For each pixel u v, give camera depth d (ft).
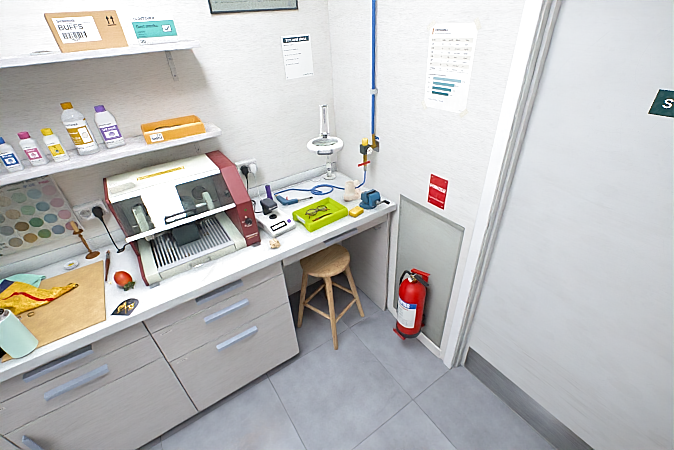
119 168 4.700
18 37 3.569
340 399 5.755
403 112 4.800
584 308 3.752
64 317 3.791
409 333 6.046
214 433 5.381
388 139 5.301
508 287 4.568
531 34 3.001
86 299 4.027
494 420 5.324
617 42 2.692
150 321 4.096
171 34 3.906
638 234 3.053
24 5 3.489
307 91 5.839
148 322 4.086
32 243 4.462
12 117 3.827
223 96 5.070
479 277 4.833
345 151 6.535
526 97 3.354
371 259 6.997
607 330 3.618
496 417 5.361
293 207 5.734
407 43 4.284
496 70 3.436
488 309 5.045
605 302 3.529
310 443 5.184
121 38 3.633
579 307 3.798
